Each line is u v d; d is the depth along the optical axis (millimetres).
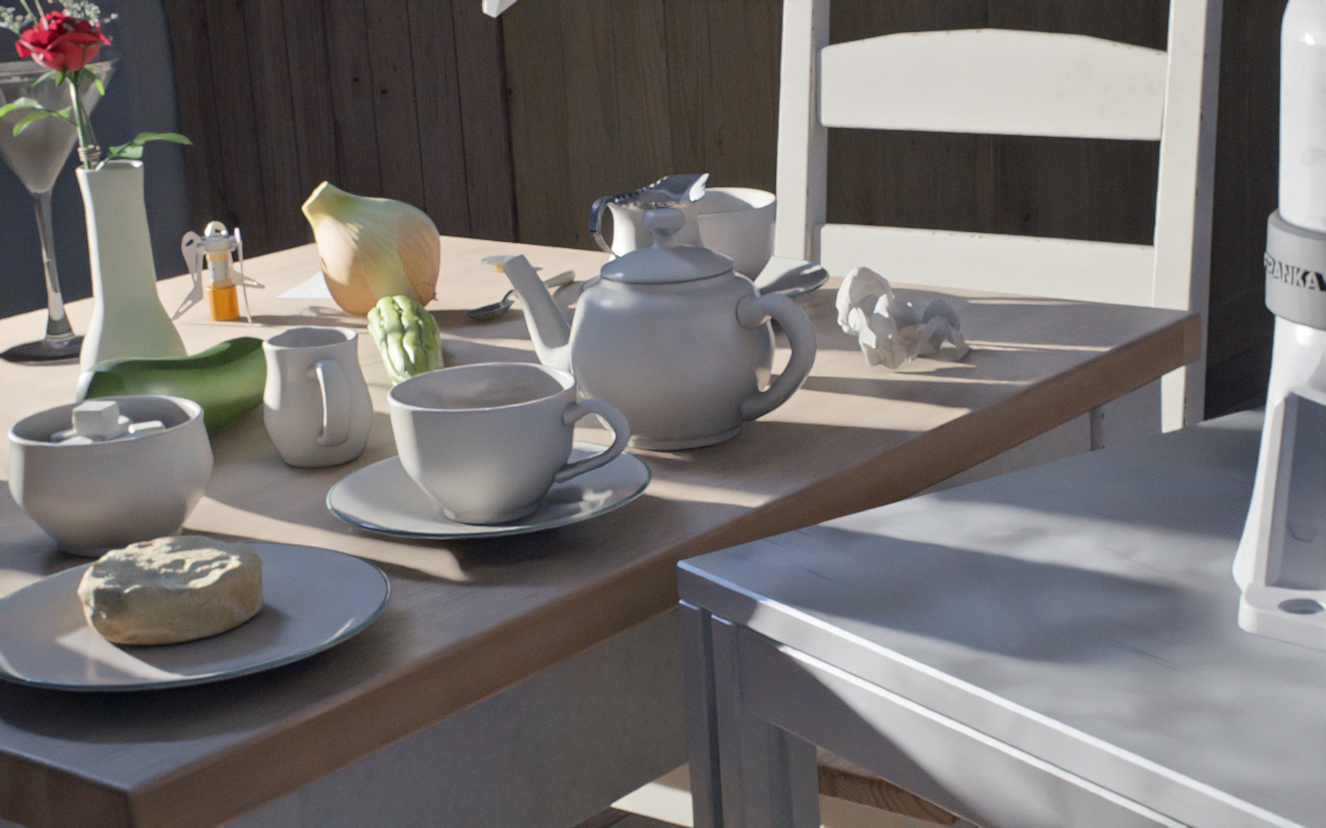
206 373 1249
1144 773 772
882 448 1177
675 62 3383
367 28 3754
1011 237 1851
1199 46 1729
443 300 1578
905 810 1506
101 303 1351
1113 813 791
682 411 1176
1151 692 826
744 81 3314
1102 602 915
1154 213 4048
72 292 4259
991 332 1398
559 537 1069
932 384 1291
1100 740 789
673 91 3398
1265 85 4313
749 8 3280
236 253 4080
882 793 1513
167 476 1067
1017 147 3679
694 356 1165
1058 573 950
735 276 1200
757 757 984
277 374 1193
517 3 3544
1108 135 1787
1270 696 817
